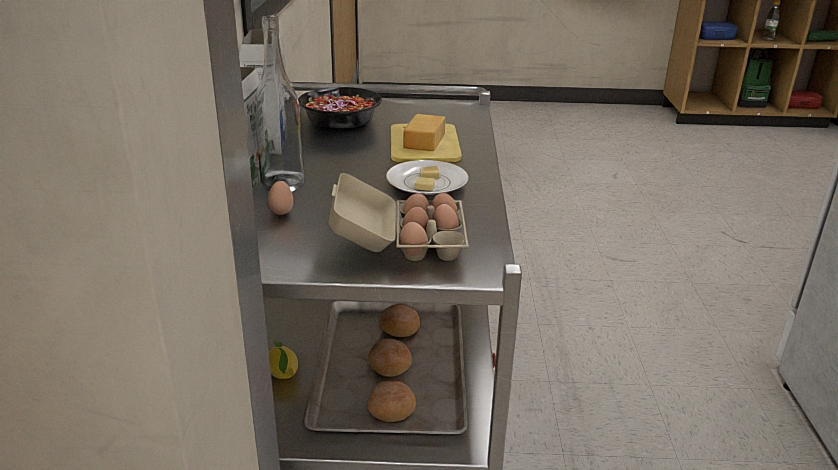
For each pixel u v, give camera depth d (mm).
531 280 2749
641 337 2440
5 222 545
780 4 4325
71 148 515
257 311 901
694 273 2816
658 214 3267
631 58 4537
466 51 4549
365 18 4474
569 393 2183
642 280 2763
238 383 828
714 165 3788
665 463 1941
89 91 494
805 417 2109
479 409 1314
